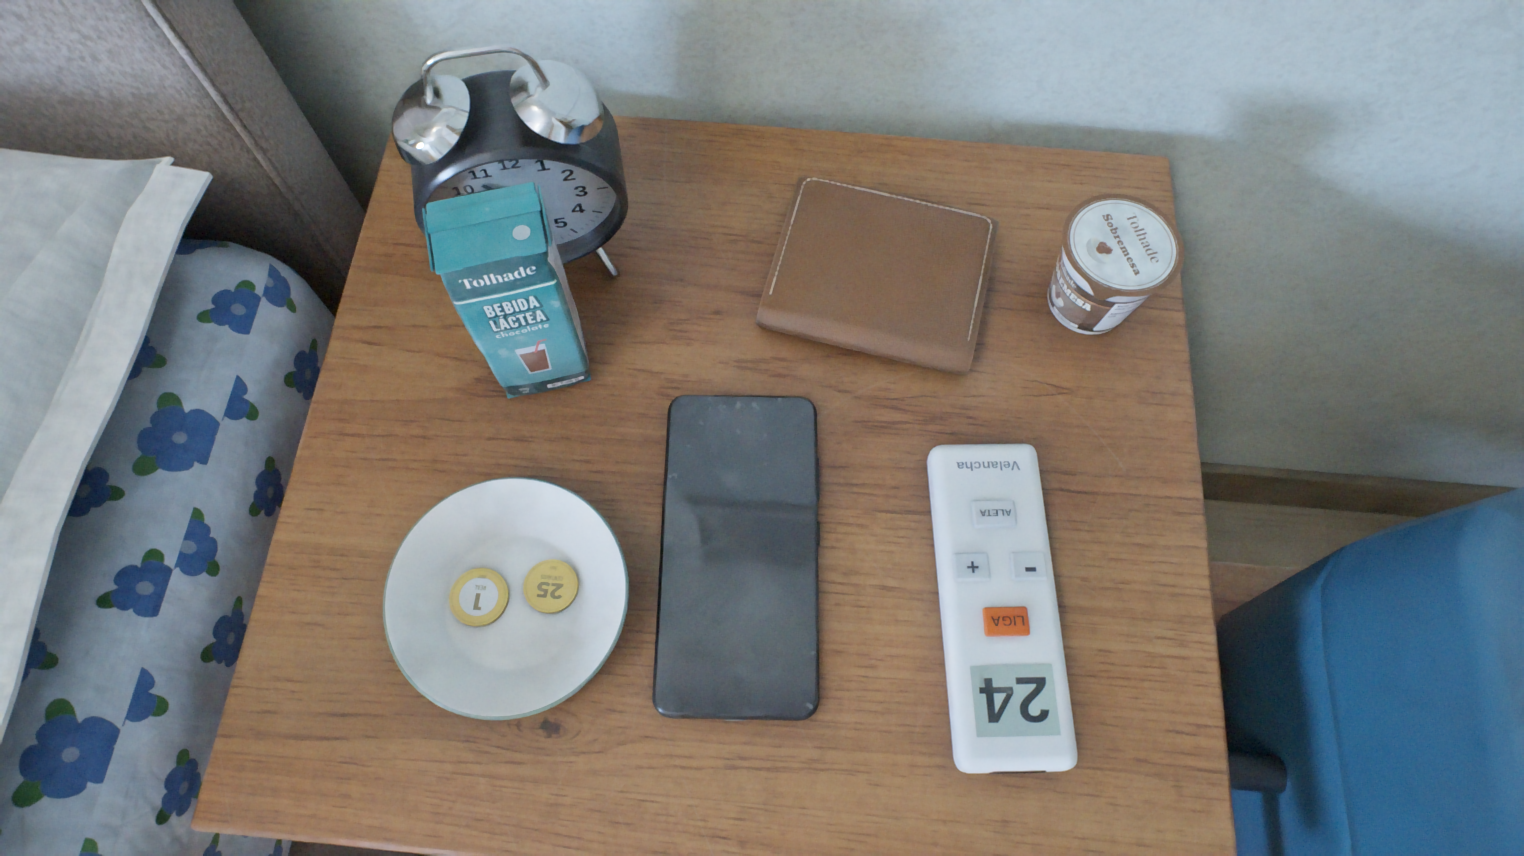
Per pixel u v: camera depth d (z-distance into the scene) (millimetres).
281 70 566
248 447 514
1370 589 399
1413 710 366
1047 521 449
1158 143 557
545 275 382
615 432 466
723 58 526
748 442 454
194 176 465
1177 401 473
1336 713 408
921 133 568
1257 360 783
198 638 480
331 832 397
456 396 473
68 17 419
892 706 417
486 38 528
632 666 423
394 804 401
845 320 470
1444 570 361
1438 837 348
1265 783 446
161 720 458
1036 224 512
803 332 474
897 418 469
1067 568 440
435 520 426
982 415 470
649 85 551
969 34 494
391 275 500
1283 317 719
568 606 425
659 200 518
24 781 422
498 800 402
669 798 402
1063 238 446
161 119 478
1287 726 448
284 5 518
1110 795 402
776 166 527
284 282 548
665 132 536
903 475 458
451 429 467
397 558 417
